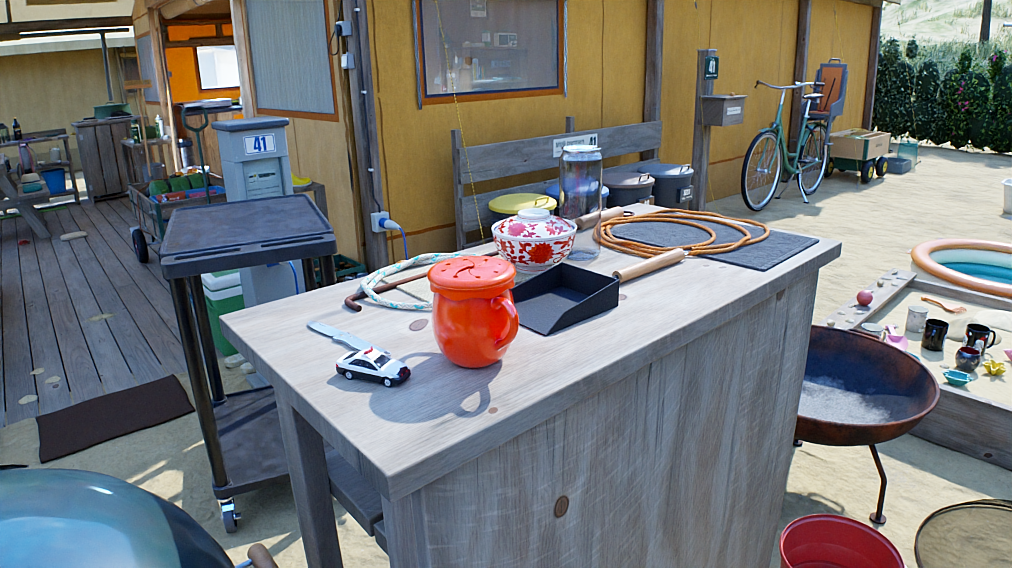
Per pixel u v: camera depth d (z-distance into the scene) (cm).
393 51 329.5
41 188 513.1
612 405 67.4
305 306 79.6
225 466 176.4
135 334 321.8
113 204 663.5
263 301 246.1
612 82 451.5
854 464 200.4
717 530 95.9
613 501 72.2
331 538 83.2
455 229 382.1
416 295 81.1
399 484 47.0
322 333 71.3
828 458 204.7
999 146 830.6
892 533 168.3
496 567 60.2
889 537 166.9
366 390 58.4
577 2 410.4
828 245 98.0
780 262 90.1
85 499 58.7
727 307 76.7
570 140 390.5
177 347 305.5
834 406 188.2
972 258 358.0
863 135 642.2
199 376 165.1
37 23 634.0
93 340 314.9
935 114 886.7
